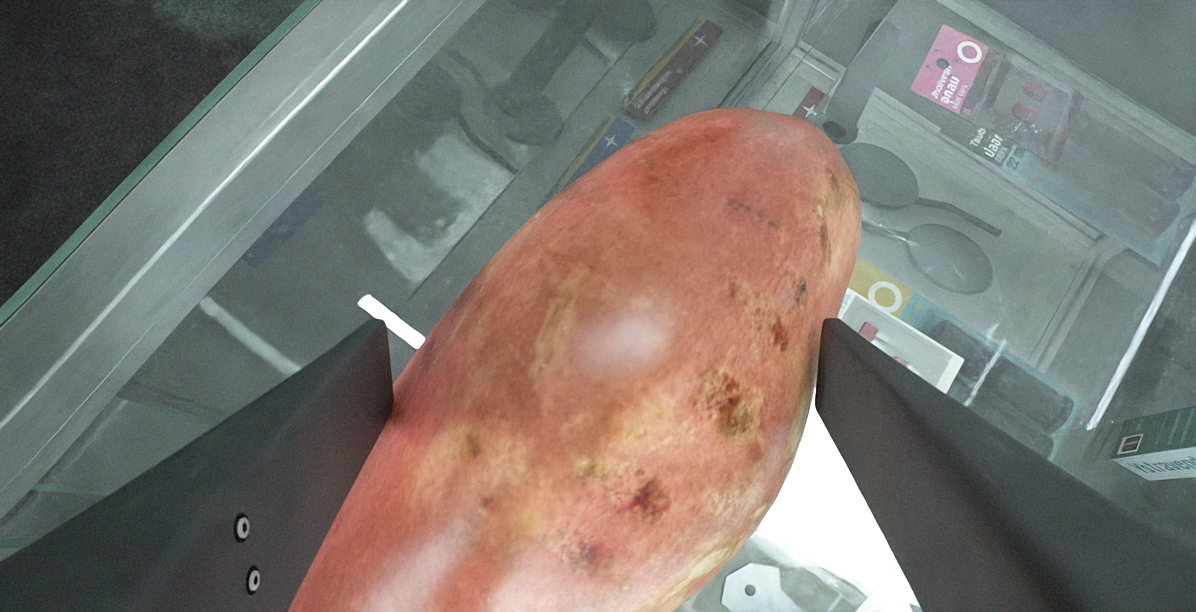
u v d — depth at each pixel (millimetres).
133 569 76
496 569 136
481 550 136
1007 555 83
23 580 74
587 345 134
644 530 140
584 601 141
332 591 147
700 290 139
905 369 129
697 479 141
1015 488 92
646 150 161
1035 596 77
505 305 143
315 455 117
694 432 139
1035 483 93
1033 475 94
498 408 135
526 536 135
